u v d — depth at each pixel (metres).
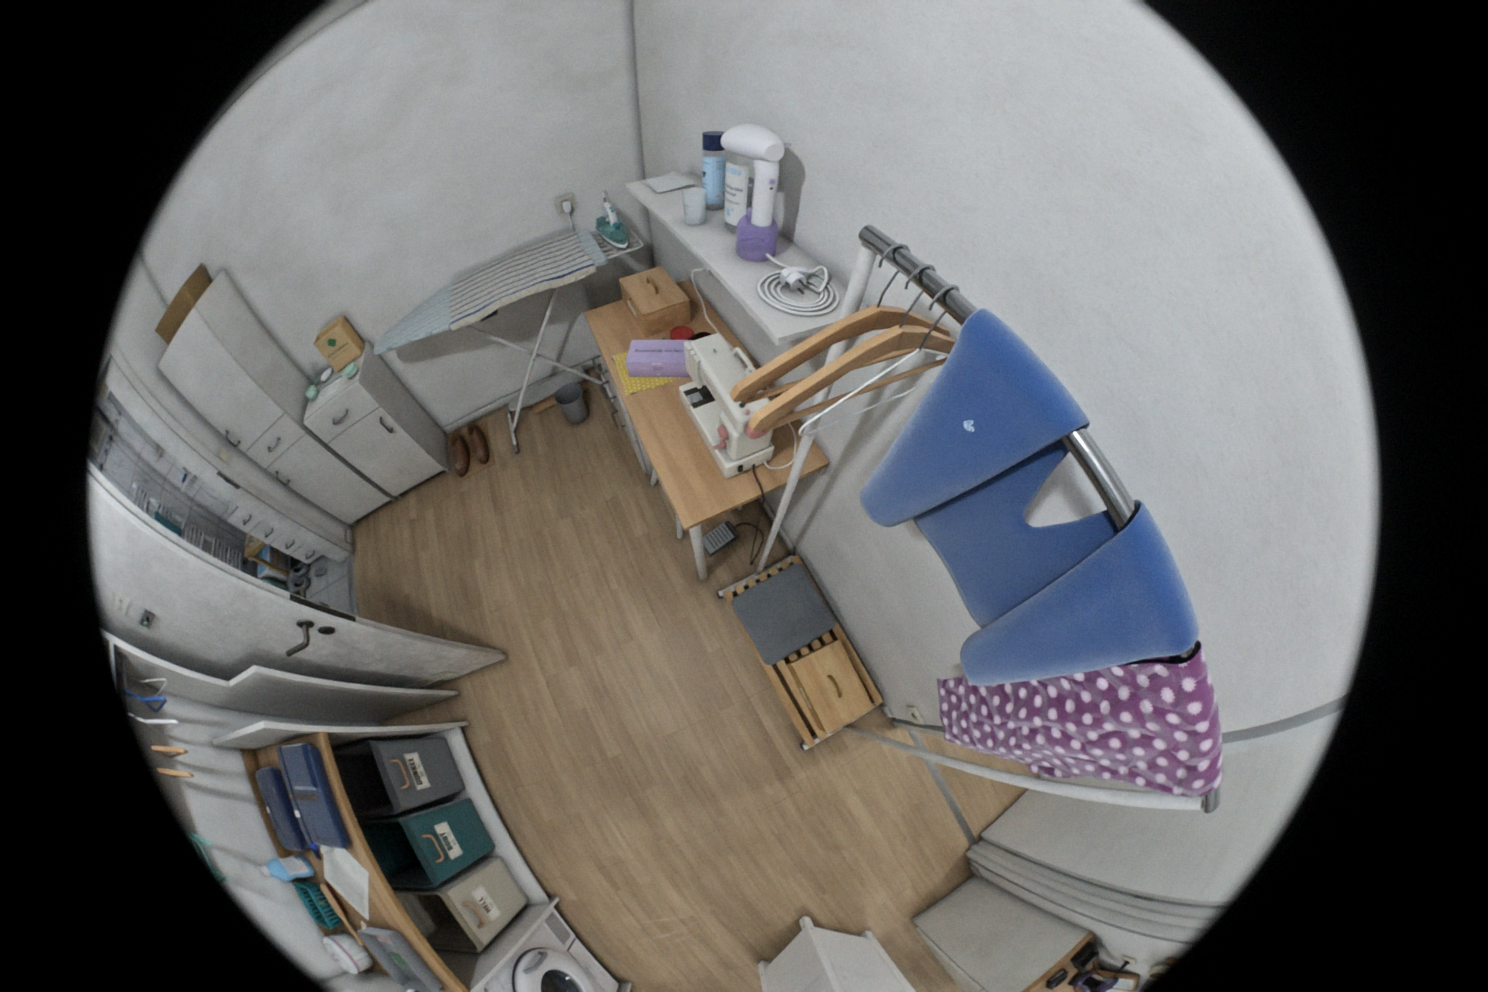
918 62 0.262
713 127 0.755
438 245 1.124
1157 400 0.260
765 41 0.418
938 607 0.865
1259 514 0.144
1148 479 0.302
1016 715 0.386
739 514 1.834
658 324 1.276
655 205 0.858
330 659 0.701
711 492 1.045
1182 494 0.256
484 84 0.645
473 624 1.536
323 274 0.831
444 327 1.133
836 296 0.673
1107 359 0.307
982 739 0.456
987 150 0.293
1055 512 0.470
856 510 1.075
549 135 0.985
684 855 1.153
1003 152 0.276
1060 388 0.241
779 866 1.137
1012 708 0.399
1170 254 0.166
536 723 1.371
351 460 1.356
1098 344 0.311
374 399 1.230
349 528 1.664
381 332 1.253
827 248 0.688
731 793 1.294
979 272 0.425
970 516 0.425
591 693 1.452
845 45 0.318
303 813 0.351
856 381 0.826
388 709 1.120
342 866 0.329
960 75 0.235
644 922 0.966
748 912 1.019
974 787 1.261
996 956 0.444
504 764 1.267
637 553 1.733
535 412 2.047
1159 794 0.158
